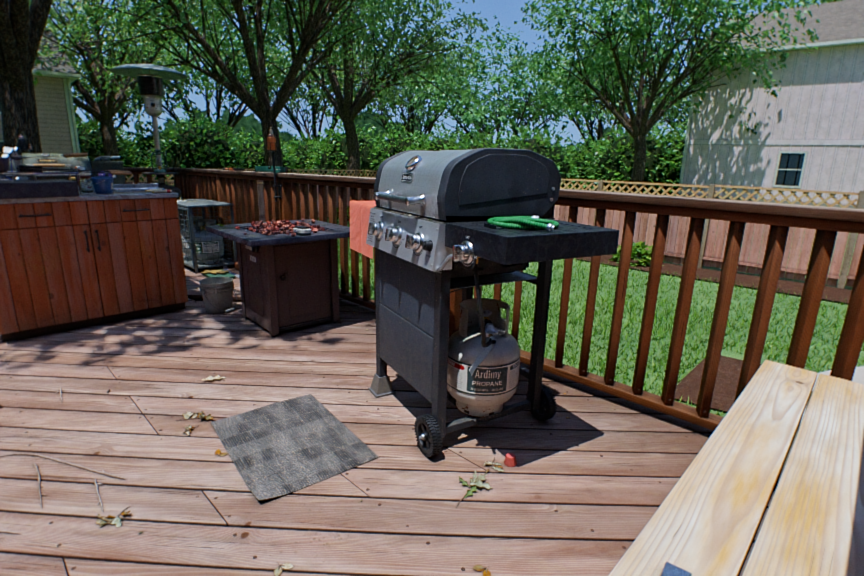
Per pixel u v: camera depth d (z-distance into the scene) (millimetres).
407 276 1916
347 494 1617
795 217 1661
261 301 3099
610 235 1544
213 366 2593
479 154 1624
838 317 5735
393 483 1681
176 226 3353
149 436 1913
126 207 3104
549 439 1983
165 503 1540
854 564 810
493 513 1546
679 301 2026
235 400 2240
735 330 5312
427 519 1512
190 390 2312
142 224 3193
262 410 2134
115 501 1537
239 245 3221
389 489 1649
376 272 2199
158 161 5535
